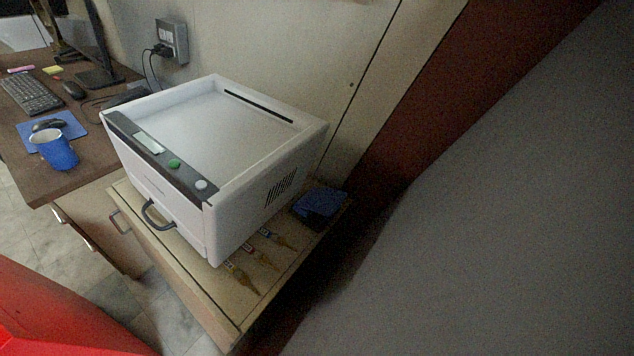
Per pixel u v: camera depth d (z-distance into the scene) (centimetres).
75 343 36.2
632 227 6.9
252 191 34.4
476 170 21.1
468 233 14.7
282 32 50.3
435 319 11.6
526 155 15.3
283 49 52.3
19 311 32.9
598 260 7.1
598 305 6.3
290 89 56.7
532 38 28.4
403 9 35.1
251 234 50.2
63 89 95.7
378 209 57.4
